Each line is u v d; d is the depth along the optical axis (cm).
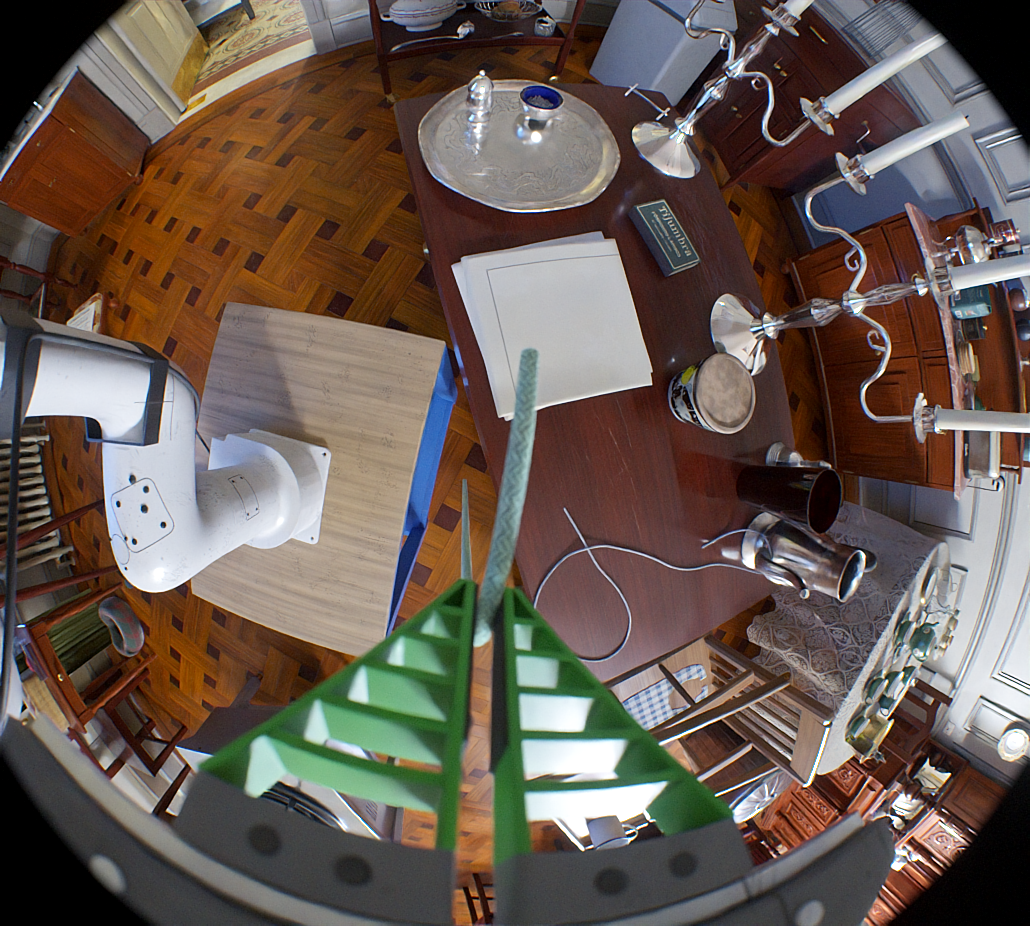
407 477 44.0
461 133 38.5
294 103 93.9
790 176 102.5
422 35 75.6
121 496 13.8
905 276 68.3
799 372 137.8
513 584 125.4
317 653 117.0
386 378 42.7
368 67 96.9
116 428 13.2
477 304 41.8
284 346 40.3
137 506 14.5
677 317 46.6
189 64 59.5
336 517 43.1
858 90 10.6
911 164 53.1
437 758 5.1
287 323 40.1
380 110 101.9
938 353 64.9
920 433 22.5
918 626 74.0
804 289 120.5
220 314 101.7
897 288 19.8
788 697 46.8
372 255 109.3
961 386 59.5
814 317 32.1
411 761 126.3
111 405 11.3
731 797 97.1
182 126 81.1
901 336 79.1
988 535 62.8
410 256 111.3
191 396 18.9
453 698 5.4
